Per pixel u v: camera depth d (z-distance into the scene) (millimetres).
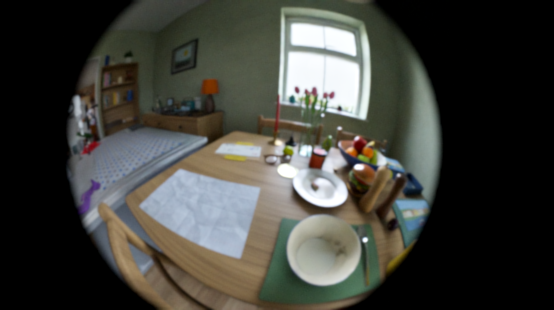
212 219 274
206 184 397
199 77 1421
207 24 1084
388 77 616
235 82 1285
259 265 173
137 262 273
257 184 417
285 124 894
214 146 687
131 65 1144
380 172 226
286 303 86
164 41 1397
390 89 653
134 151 579
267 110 1276
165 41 1390
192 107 1469
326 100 502
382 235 156
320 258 157
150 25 982
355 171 342
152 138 801
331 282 80
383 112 783
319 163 478
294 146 727
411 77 327
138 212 226
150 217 229
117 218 115
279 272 153
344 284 86
